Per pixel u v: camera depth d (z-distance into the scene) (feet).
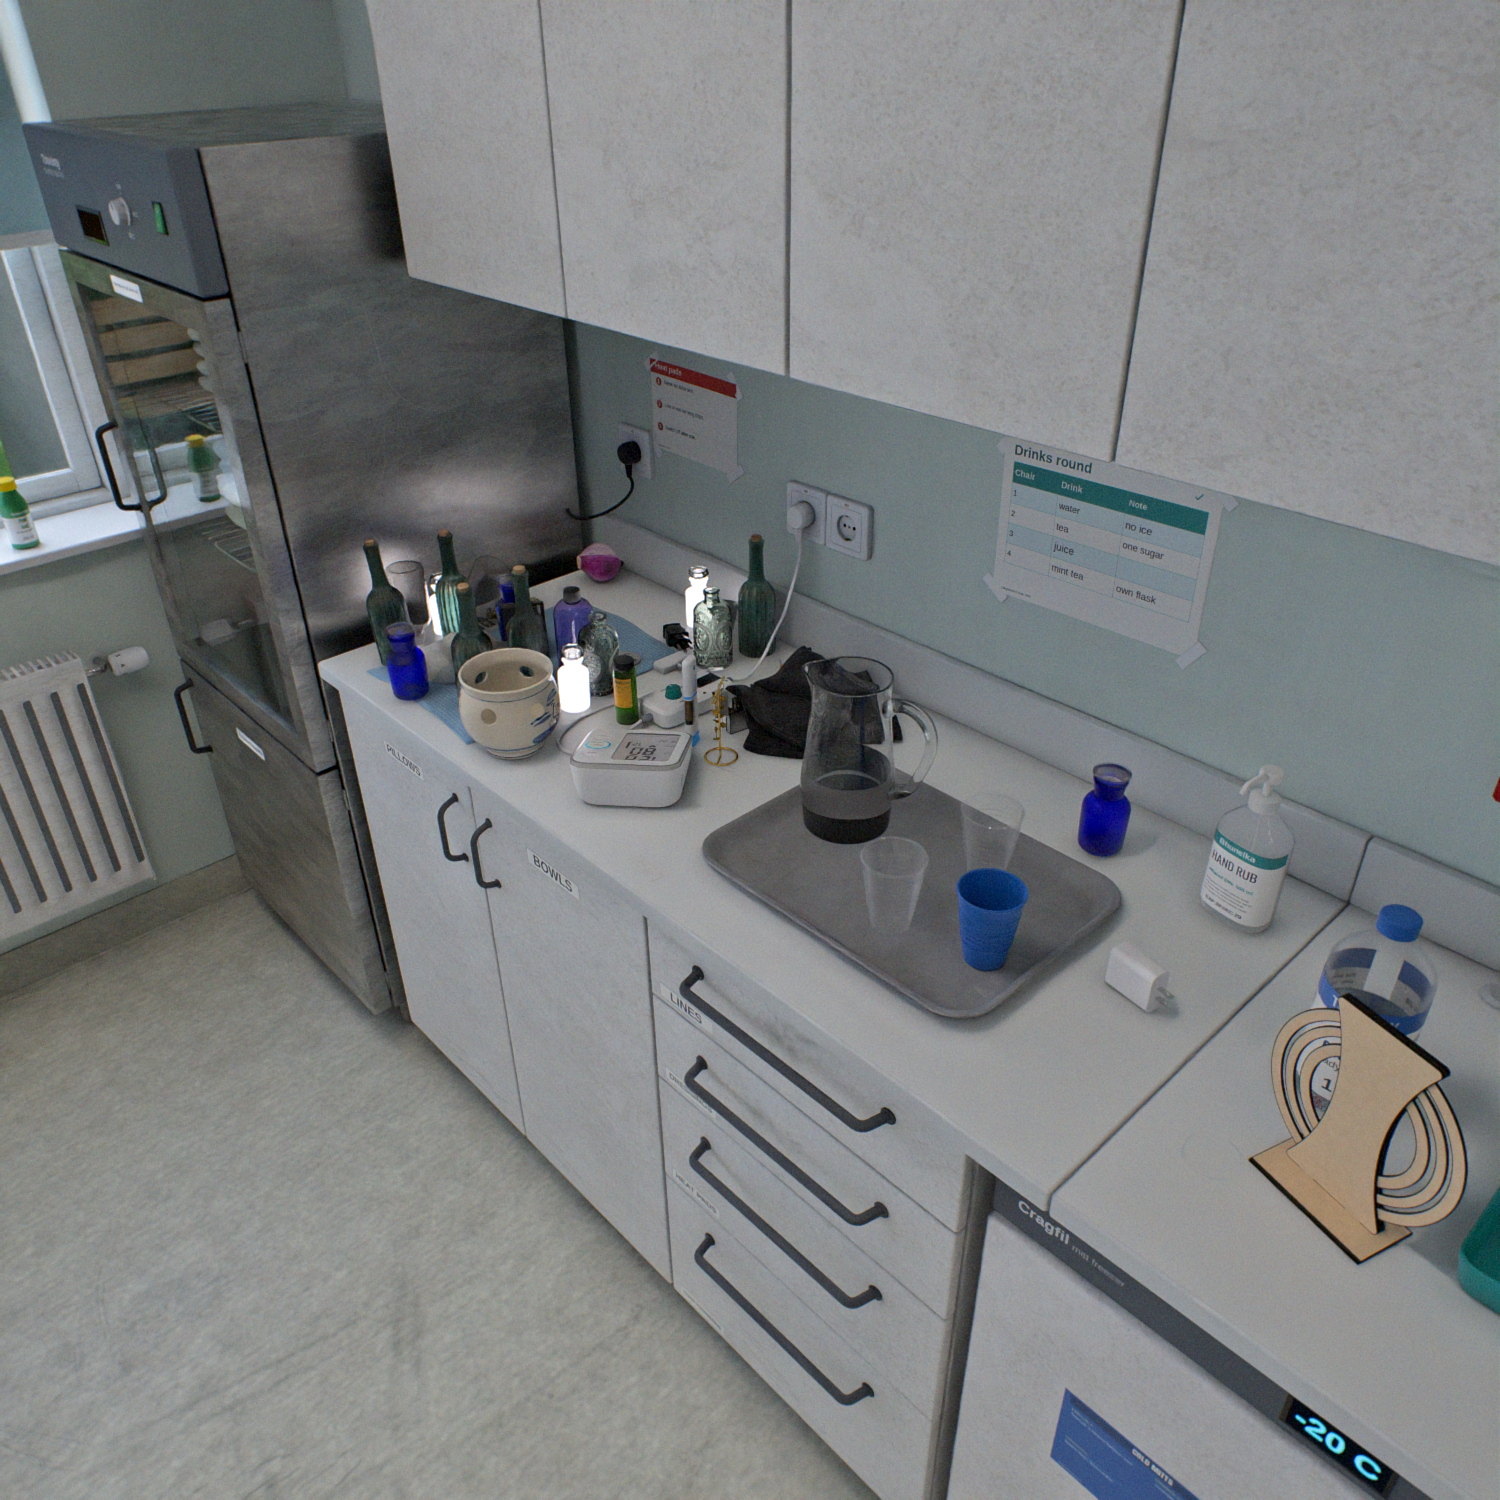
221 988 8.598
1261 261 2.931
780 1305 5.318
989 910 4.102
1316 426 2.981
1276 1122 3.729
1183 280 3.089
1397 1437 2.919
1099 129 3.103
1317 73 2.692
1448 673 4.073
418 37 5.105
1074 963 4.348
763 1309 5.467
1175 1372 3.553
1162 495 4.603
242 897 9.464
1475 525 2.801
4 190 6.927
